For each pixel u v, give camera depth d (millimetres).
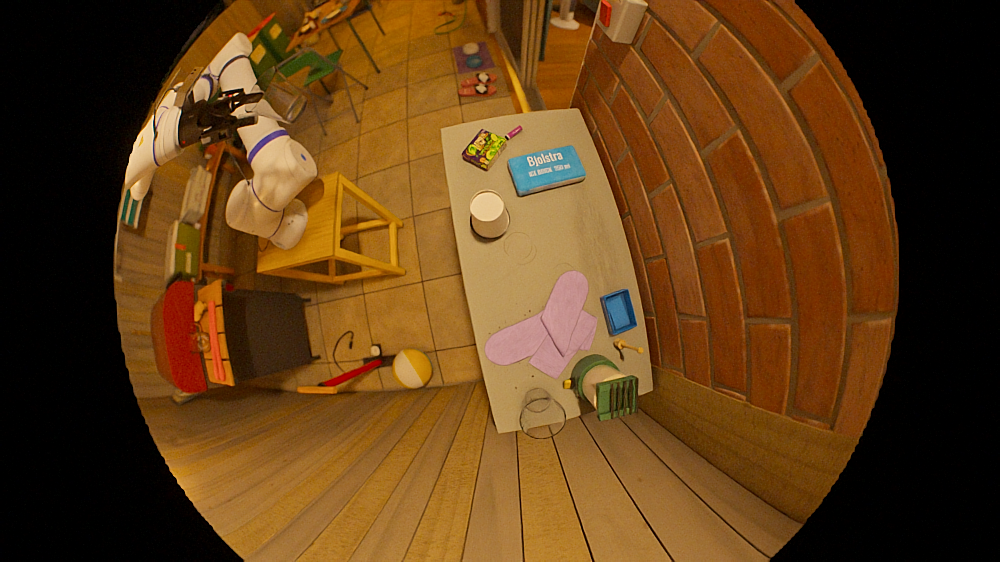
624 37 276
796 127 98
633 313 483
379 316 1341
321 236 714
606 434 523
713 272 295
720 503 163
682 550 117
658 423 486
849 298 67
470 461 524
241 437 453
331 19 870
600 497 310
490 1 1293
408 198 1431
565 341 486
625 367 496
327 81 1624
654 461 354
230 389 1064
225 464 237
